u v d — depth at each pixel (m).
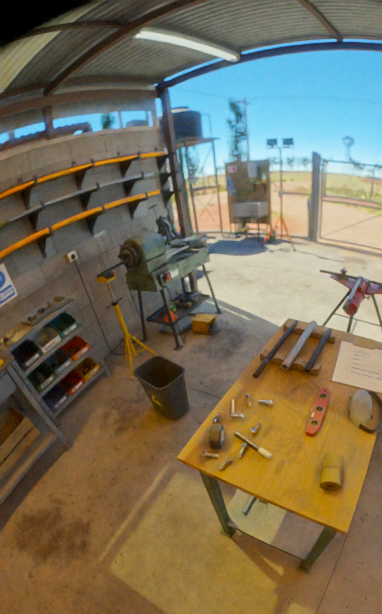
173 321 2.627
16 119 0.739
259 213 4.670
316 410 0.934
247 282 3.661
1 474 1.541
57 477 1.793
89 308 2.320
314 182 4.130
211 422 0.952
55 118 1.019
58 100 0.822
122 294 2.610
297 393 1.014
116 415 2.152
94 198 1.787
